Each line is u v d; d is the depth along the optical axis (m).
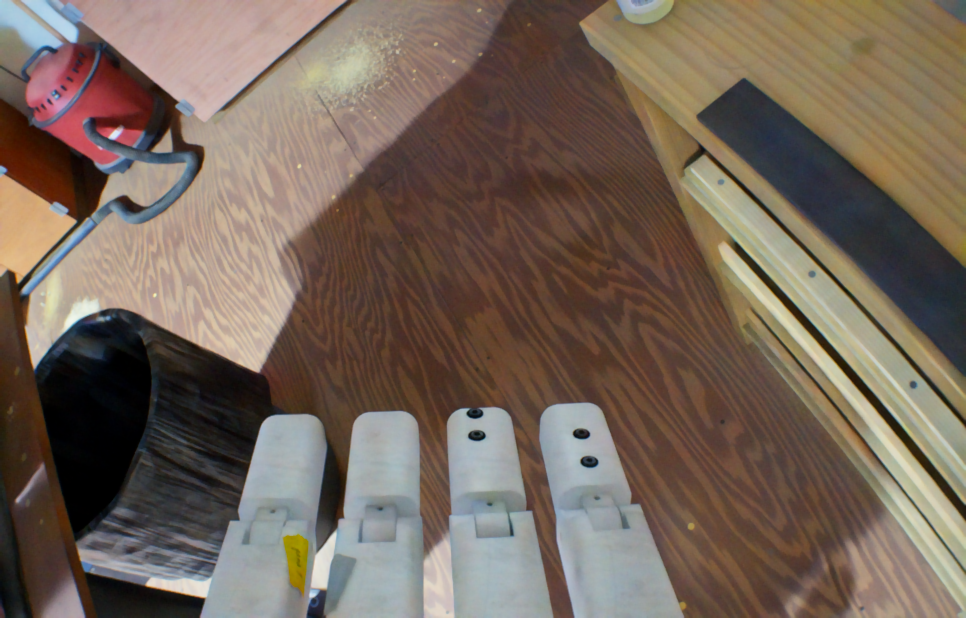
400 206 1.906
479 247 1.740
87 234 2.567
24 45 2.450
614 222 1.602
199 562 1.346
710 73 0.658
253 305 2.012
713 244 1.068
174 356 1.274
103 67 2.341
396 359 1.721
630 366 1.457
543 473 1.451
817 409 1.177
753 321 1.242
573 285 1.587
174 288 2.208
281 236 2.070
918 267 0.500
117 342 1.448
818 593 1.135
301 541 0.130
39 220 2.445
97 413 1.517
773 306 1.000
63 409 1.448
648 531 0.131
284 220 2.092
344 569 0.122
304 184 2.115
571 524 0.133
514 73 1.915
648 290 1.503
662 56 0.690
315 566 1.598
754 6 0.664
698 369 1.390
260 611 0.113
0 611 0.742
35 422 0.909
